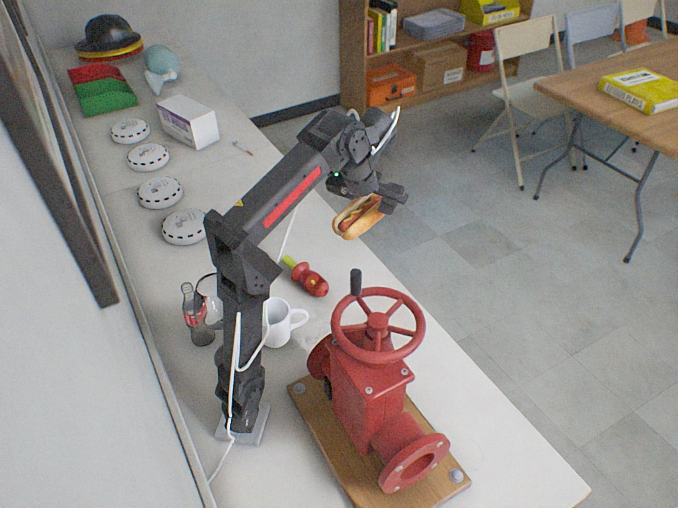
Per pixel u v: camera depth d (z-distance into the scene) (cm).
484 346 219.8
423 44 349.2
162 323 117.2
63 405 21.8
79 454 21.1
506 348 218.7
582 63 429.3
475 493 87.7
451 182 308.8
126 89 204.6
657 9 473.8
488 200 294.9
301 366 107.7
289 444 95.1
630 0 313.5
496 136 346.6
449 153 332.5
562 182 305.9
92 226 56.6
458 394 101.8
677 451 183.9
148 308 120.7
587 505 171.2
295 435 96.4
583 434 189.5
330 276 126.9
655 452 183.8
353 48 338.9
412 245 268.3
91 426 25.4
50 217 41.4
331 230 139.9
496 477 89.6
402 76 366.3
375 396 72.3
